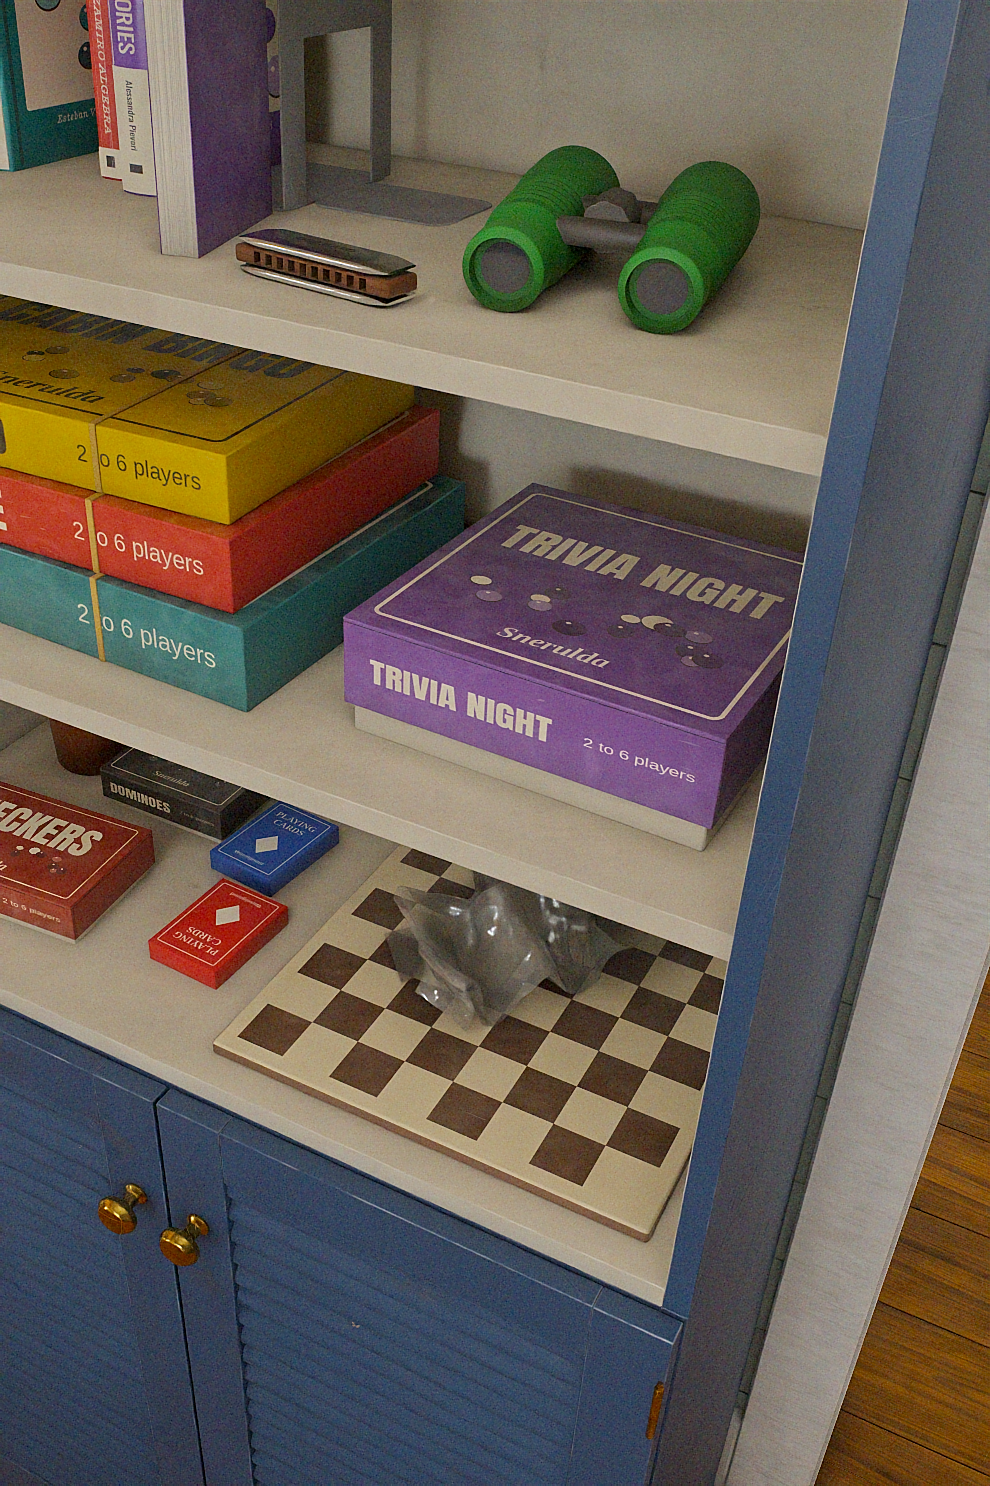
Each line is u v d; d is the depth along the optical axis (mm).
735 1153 838
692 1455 1227
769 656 808
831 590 592
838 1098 1269
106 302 710
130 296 702
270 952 1109
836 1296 1398
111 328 1004
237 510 848
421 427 1006
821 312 721
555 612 839
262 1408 1175
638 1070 1008
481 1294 932
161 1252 1108
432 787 820
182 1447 1274
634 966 1099
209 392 905
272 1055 1003
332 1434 1136
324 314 677
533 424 1053
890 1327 1846
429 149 984
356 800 806
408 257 770
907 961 1161
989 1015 2348
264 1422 1190
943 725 1043
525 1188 926
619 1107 978
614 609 846
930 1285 1903
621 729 763
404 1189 946
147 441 839
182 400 891
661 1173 932
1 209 819
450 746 836
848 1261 1365
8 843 1137
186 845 1216
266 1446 1204
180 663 884
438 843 789
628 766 772
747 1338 1410
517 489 1087
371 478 962
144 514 853
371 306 691
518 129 948
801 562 913
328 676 918
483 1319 950
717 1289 985
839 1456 1695
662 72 887
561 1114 970
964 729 1036
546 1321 913
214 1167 1008
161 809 1228
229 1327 1117
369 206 857
